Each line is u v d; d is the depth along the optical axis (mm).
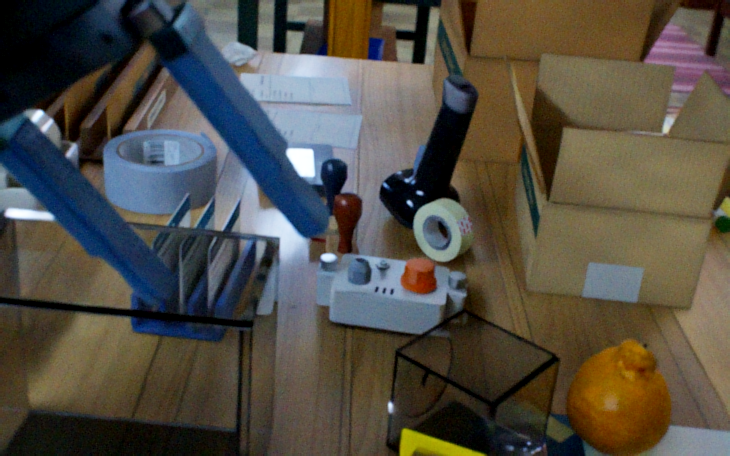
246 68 1370
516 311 831
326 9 3968
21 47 352
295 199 396
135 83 1138
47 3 338
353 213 836
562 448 670
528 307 839
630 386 637
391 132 1191
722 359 791
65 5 338
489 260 910
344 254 859
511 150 1124
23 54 353
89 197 417
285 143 395
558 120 999
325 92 1299
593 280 852
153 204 932
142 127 1062
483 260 909
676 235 829
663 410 643
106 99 1096
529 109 1102
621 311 846
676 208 816
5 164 399
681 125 963
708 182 800
